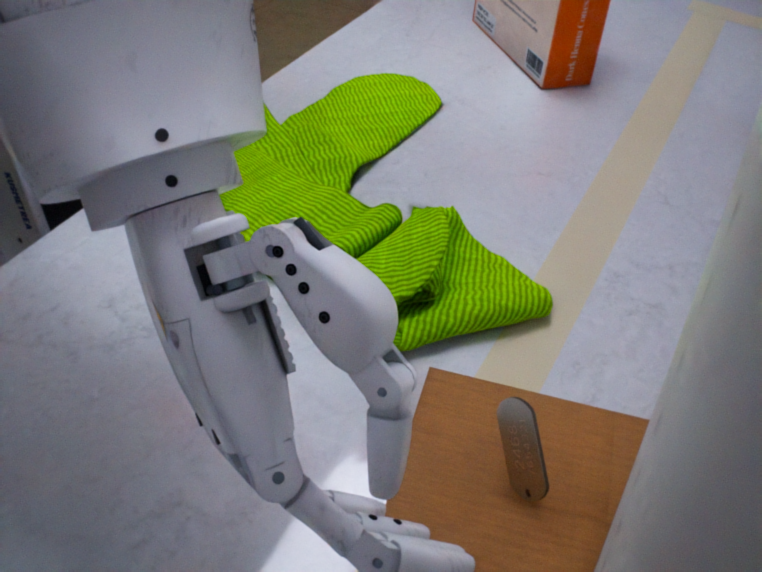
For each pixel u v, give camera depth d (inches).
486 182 25.27
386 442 9.91
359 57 30.98
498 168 25.92
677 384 7.70
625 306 21.43
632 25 35.36
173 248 10.44
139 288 20.56
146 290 11.59
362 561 10.95
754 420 6.84
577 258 22.78
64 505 15.78
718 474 7.36
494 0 32.21
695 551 7.92
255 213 22.11
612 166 26.52
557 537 15.88
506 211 24.21
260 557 15.30
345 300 9.61
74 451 16.74
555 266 22.44
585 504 16.50
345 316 9.65
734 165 27.21
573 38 29.15
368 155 25.34
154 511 15.85
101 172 10.22
